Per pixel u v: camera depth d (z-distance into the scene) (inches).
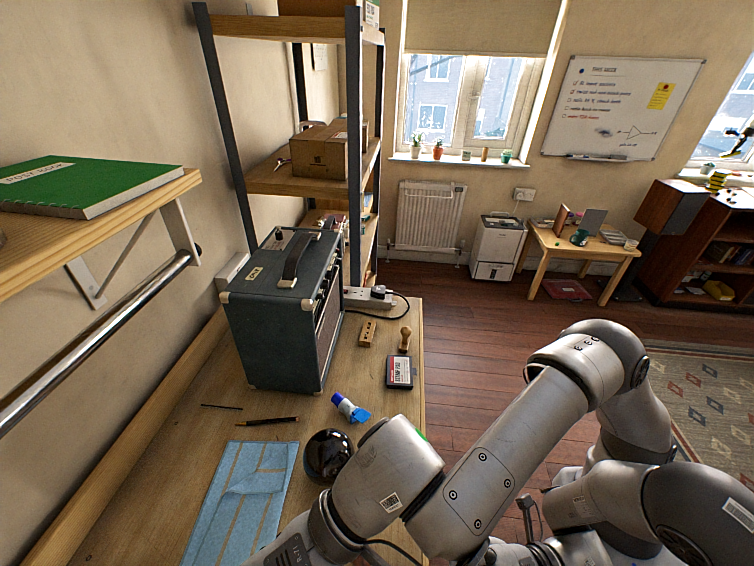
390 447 11.87
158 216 27.24
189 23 28.98
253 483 24.04
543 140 91.28
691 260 88.54
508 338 87.12
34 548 18.64
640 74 79.94
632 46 77.36
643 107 83.85
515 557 17.81
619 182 95.68
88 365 22.05
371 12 42.15
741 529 11.04
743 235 85.46
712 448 63.50
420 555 21.02
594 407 13.42
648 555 23.70
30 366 18.49
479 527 10.65
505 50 83.65
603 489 15.51
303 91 55.83
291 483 24.31
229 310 24.55
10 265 9.61
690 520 11.74
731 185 92.92
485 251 101.61
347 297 40.88
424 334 87.49
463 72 90.25
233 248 40.00
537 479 58.15
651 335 89.55
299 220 64.90
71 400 21.07
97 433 23.19
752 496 11.73
